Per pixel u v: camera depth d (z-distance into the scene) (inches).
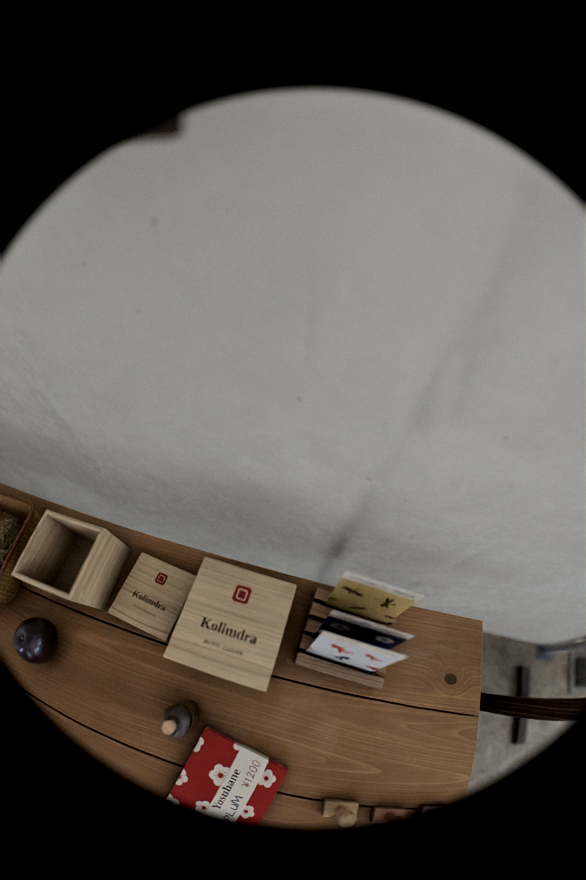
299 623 19.30
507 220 6.63
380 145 5.84
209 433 18.14
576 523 17.67
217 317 11.27
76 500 38.76
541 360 9.58
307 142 6.08
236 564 20.68
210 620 15.82
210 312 11.18
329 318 9.77
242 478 21.76
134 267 10.35
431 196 6.51
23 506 18.35
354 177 6.47
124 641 17.44
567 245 6.72
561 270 7.24
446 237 7.19
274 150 6.39
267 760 14.88
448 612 39.03
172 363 14.00
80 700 15.35
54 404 18.71
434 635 19.76
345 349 10.55
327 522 24.05
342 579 16.08
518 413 11.63
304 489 20.42
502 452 13.68
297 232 7.89
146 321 12.31
